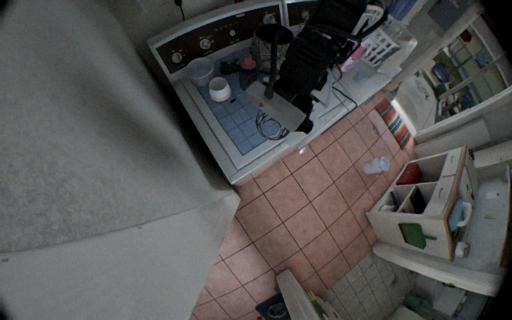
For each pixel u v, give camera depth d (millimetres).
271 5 528
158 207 150
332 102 570
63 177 56
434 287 678
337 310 1081
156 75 758
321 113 557
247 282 1200
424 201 916
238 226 1322
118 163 121
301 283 1186
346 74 616
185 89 592
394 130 1525
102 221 72
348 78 611
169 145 327
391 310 984
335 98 575
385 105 1607
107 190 91
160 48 473
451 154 701
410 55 1006
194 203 266
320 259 1236
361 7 115
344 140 1496
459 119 746
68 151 67
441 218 492
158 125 324
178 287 78
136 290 51
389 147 1481
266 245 1281
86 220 60
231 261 1249
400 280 1092
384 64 531
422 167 1159
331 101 571
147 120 267
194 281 97
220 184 795
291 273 1136
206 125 552
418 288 964
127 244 66
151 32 517
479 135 505
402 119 1576
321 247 1264
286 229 1311
